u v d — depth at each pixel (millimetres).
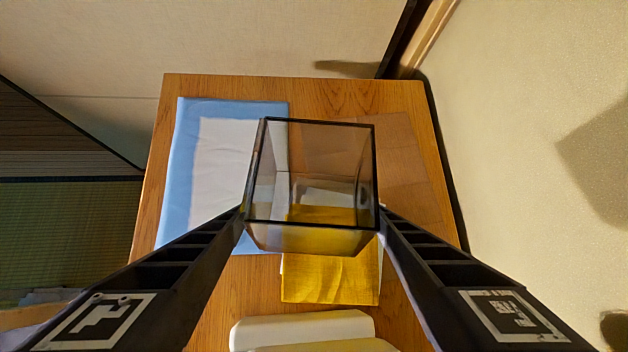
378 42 551
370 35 534
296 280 367
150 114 753
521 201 332
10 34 496
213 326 355
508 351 61
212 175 423
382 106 507
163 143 436
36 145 1134
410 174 458
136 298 75
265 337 287
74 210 1060
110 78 612
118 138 871
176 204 401
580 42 264
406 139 482
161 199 405
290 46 549
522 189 331
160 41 523
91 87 638
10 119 1161
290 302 370
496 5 368
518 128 335
